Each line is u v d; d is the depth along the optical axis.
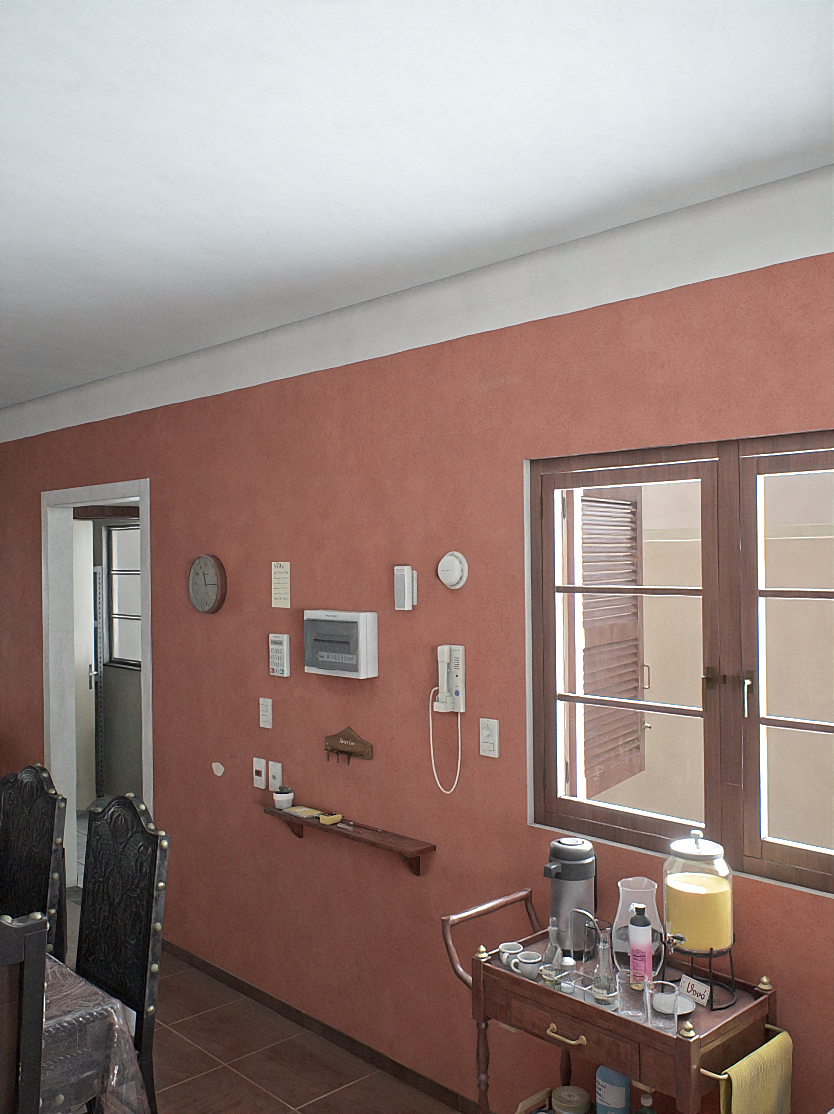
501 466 3.184
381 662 3.607
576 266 2.962
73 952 4.746
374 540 3.629
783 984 2.519
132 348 4.426
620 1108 2.661
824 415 2.430
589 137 2.241
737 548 2.632
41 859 3.356
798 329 2.476
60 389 5.467
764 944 2.555
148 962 2.838
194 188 2.522
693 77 1.964
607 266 2.882
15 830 3.521
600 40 1.818
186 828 4.588
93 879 3.104
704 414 2.664
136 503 6.968
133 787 7.656
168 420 4.672
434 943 3.423
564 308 2.996
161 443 4.720
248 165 2.378
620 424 2.857
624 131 2.211
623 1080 2.666
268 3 1.684
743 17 1.746
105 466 5.130
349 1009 3.754
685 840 2.541
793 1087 2.502
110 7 1.691
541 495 3.103
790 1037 2.385
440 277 3.354
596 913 2.932
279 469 4.044
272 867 4.103
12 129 2.165
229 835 4.331
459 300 3.309
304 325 3.914
